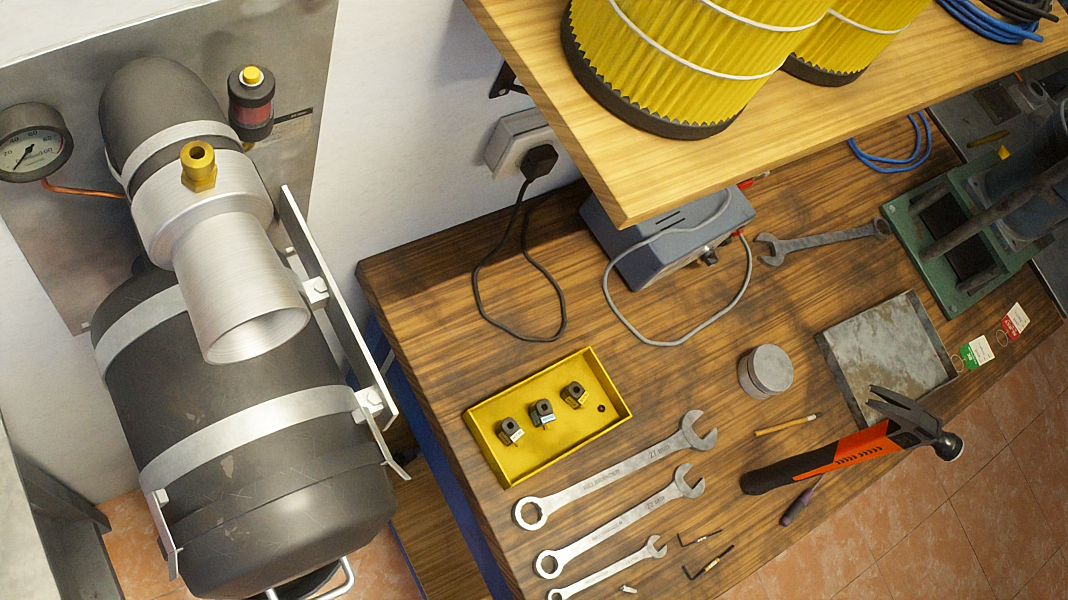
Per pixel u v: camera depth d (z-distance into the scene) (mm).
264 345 413
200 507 567
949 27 612
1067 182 842
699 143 510
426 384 957
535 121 801
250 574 555
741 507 927
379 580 1689
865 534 1802
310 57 567
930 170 1190
